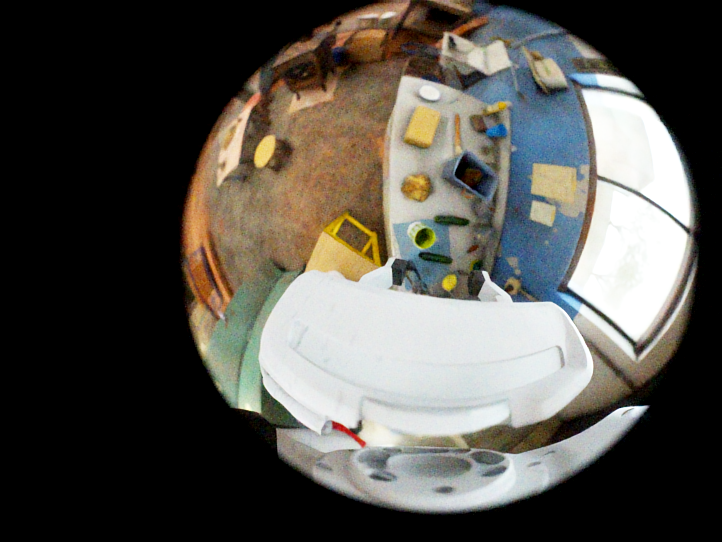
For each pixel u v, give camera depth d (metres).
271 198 0.523
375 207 1.180
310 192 0.786
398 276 0.106
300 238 0.885
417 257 0.630
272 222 0.618
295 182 0.646
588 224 0.301
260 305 0.338
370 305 0.058
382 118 0.772
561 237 0.401
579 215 0.307
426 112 0.303
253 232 0.456
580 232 0.340
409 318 0.058
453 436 0.258
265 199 0.470
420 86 0.244
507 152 0.503
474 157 0.398
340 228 1.089
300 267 0.972
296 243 0.872
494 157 0.573
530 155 0.418
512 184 0.566
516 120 0.381
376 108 0.679
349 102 0.504
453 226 0.648
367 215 1.175
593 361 0.175
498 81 0.282
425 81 0.244
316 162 0.690
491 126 0.475
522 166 0.480
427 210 0.556
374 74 0.370
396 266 0.105
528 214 0.531
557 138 0.262
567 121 0.172
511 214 0.621
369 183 1.051
